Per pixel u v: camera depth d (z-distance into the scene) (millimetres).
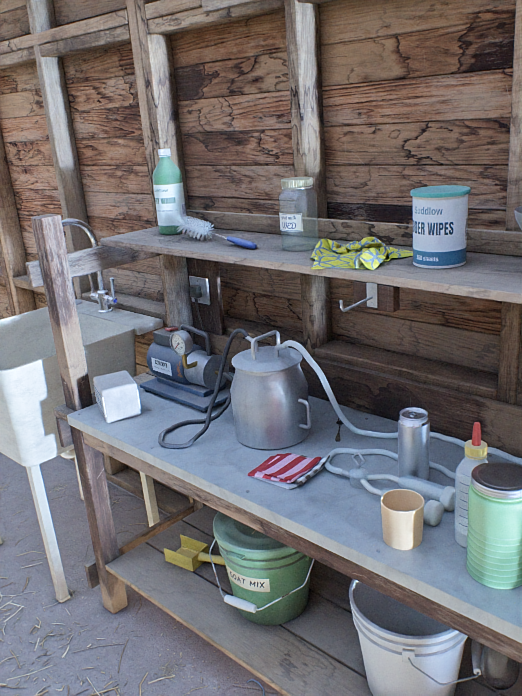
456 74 1496
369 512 1381
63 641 2134
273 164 1940
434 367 1717
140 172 2378
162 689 1926
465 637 1488
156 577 2083
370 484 1481
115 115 2381
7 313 3495
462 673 1657
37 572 2473
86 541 2633
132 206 2472
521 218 1170
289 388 1626
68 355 1925
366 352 1855
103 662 2039
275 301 2101
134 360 2334
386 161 1681
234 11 1764
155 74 2060
